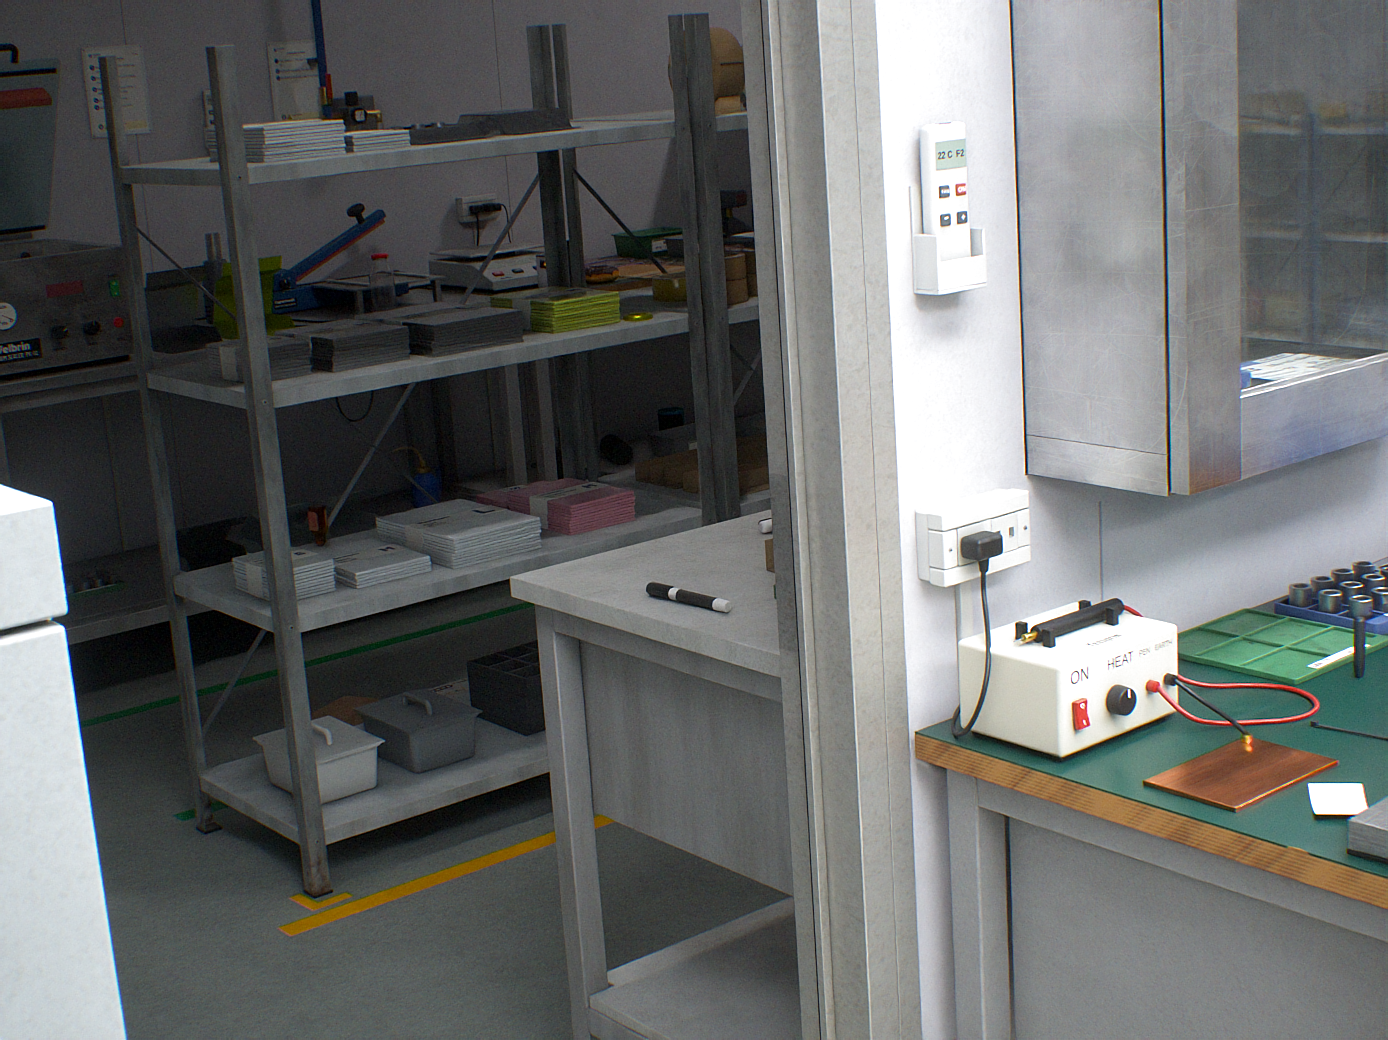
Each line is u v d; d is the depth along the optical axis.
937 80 1.900
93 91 5.271
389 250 5.892
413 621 5.429
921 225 1.908
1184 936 1.851
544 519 4.104
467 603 5.567
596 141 3.851
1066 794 1.846
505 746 4.063
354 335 3.675
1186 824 1.741
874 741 1.967
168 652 5.296
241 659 5.192
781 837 2.426
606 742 2.679
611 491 4.130
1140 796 1.787
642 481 4.472
